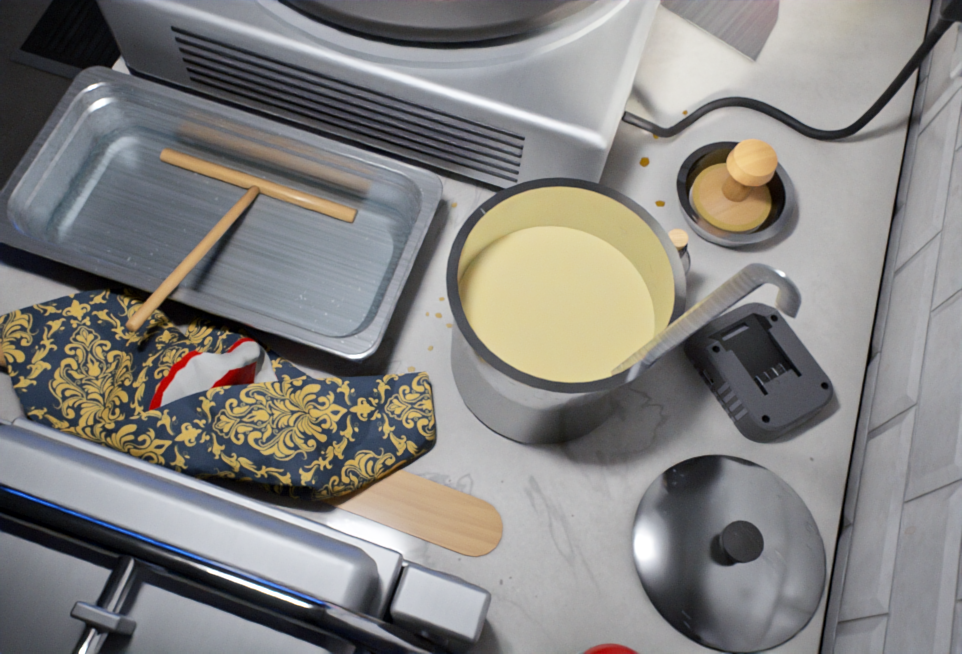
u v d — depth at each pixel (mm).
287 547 451
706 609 638
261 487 668
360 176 727
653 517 664
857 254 774
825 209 791
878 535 621
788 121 818
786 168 807
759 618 638
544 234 659
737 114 828
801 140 820
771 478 682
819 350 736
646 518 665
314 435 635
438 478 678
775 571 649
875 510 639
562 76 676
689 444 698
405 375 682
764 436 687
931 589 529
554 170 701
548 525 667
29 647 427
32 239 670
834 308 752
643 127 765
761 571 648
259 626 435
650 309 638
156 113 746
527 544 661
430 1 647
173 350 635
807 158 812
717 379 699
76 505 454
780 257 769
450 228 765
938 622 511
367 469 653
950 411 578
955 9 637
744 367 707
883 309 759
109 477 462
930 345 639
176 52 731
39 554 444
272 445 618
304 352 713
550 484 680
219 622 435
